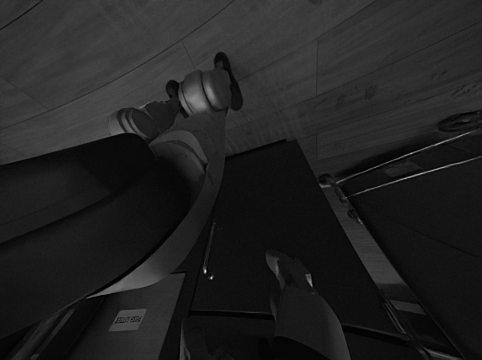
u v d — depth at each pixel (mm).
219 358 106
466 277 449
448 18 506
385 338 242
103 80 657
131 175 91
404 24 506
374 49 536
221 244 419
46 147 932
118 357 344
